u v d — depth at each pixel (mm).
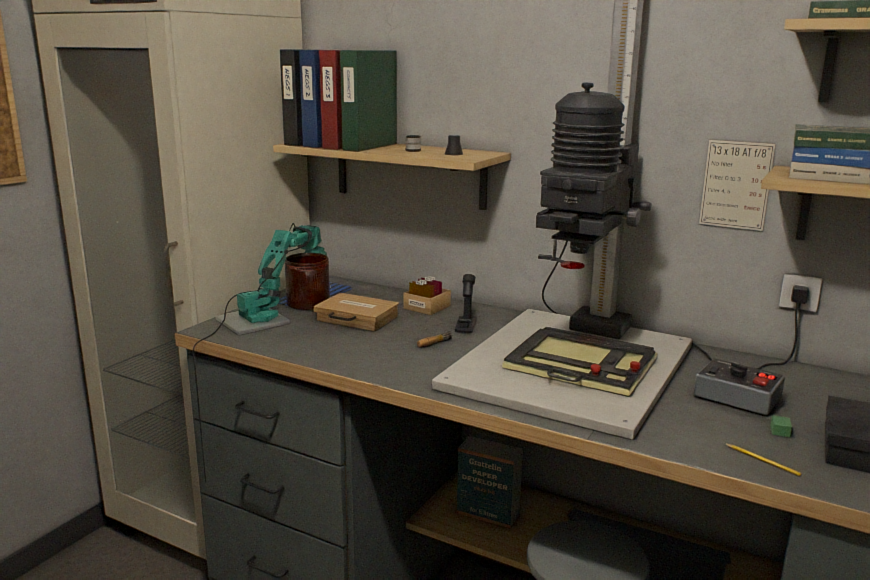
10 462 2352
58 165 2239
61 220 2372
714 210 1886
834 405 1505
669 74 1858
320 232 2534
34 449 2418
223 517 2168
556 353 1816
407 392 1699
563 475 2315
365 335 2029
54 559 2518
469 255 2273
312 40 2347
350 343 1973
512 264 2210
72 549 2569
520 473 2189
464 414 1630
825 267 1800
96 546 2585
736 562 2042
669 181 1926
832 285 1803
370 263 2465
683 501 2141
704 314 1971
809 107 1728
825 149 1571
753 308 1906
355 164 2391
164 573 2457
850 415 1465
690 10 1797
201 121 2037
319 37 2332
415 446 2178
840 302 1804
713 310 1957
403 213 2350
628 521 2214
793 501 1328
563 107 1613
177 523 2421
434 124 2215
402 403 1708
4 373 2288
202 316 2157
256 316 2079
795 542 1361
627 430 1498
